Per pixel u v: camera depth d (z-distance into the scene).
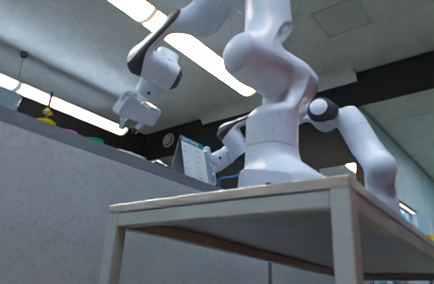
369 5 3.725
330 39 4.220
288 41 4.283
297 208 0.549
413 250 0.829
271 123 0.824
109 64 4.890
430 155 5.945
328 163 4.642
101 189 0.932
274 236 0.921
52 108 5.802
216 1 1.170
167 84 1.342
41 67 5.042
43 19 4.157
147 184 1.043
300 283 1.553
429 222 6.219
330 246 1.013
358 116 1.620
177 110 5.967
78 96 5.721
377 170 1.453
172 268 1.058
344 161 4.531
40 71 5.134
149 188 1.046
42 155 0.837
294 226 0.793
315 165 4.735
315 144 4.821
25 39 4.501
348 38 4.191
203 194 0.649
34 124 0.836
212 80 5.104
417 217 5.713
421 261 1.195
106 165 0.955
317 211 0.548
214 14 1.190
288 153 0.803
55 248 0.822
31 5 3.962
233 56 0.842
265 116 0.833
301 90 0.893
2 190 0.762
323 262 1.362
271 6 0.938
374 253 1.085
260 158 0.798
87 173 0.911
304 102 0.916
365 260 1.242
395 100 4.468
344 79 4.828
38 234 0.800
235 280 1.252
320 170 4.671
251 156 0.821
